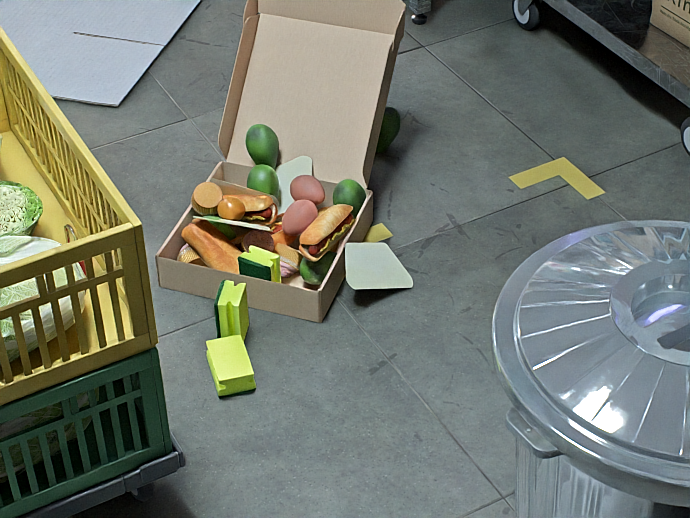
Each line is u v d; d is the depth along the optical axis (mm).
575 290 1619
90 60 3003
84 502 1883
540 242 2503
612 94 2890
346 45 2549
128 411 1832
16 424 1803
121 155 2731
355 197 2465
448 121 2816
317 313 2322
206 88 2923
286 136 2559
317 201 2465
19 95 2047
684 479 1428
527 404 1515
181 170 2689
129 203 2607
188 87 2926
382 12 2512
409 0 3106
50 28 3116
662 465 1443
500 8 3182
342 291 2401
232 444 2120
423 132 2785
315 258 2330
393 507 2019
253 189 2491
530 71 2964
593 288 1612
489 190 2629
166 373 2245
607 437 1468
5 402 1707
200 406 2185
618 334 1540
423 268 2448
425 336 2309
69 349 1768
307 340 2303
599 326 1557
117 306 1707
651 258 1647
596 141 2754
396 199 2609
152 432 1875
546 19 3139
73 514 1887
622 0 2904
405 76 2953
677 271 1625
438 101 2875
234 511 2016
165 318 2350
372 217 2546
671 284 1630
